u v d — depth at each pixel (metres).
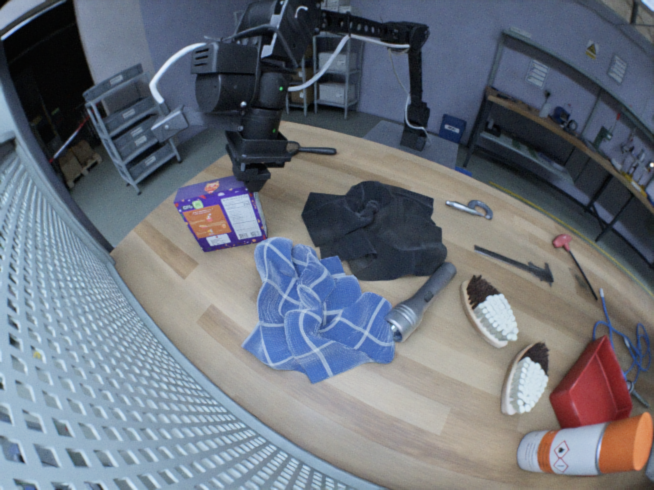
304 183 0.523
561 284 0.359
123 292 0.312
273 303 0.327
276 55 0.179
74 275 0.152
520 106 1.527
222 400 0.233
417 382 0.275
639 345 0.219
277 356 0.269
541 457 0.144
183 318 0.323
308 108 3.178
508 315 0.286
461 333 0.315
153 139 1.864
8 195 0.067
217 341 0.305
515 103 1.566
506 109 1.980
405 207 0.448
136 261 0.386
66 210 0.238
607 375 0.210
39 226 0.120
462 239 0.429
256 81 0.193
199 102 0.193
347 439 0.233
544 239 0.438
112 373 0.098
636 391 0.161
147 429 0.081
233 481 0.089
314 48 2.249
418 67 0.516
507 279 0.371
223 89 0.171
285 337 0.297
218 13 1.860
